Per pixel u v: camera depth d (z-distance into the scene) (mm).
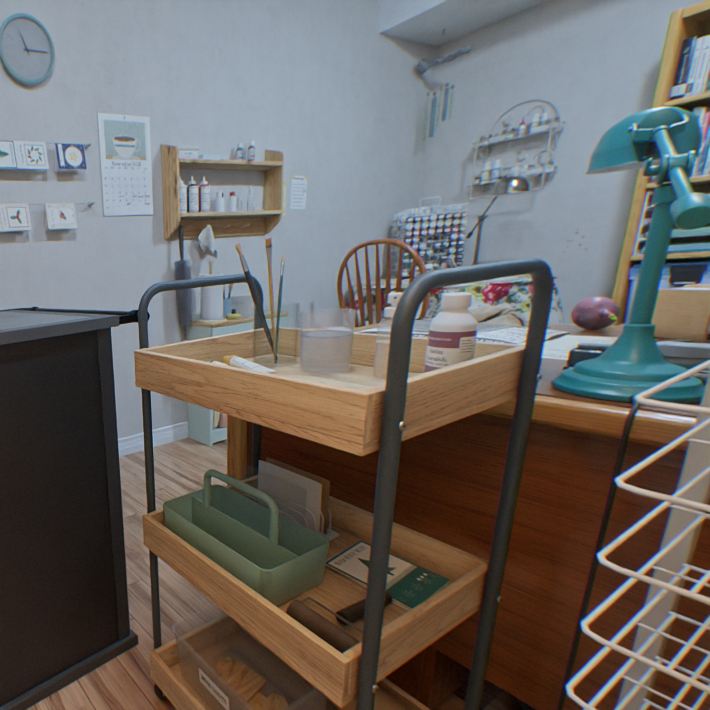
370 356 785
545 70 2555
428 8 2486
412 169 3096
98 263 2191
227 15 2242
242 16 2281
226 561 752
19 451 942
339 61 2621
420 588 716
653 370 581
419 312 2448
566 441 646
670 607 522
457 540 794
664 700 607
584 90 2441
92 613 1127
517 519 713
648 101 2263
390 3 2636
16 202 1963
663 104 2037
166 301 2409
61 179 2031
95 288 2210
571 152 2525
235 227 2502
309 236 2785
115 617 1170
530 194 2702
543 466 673
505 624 753
